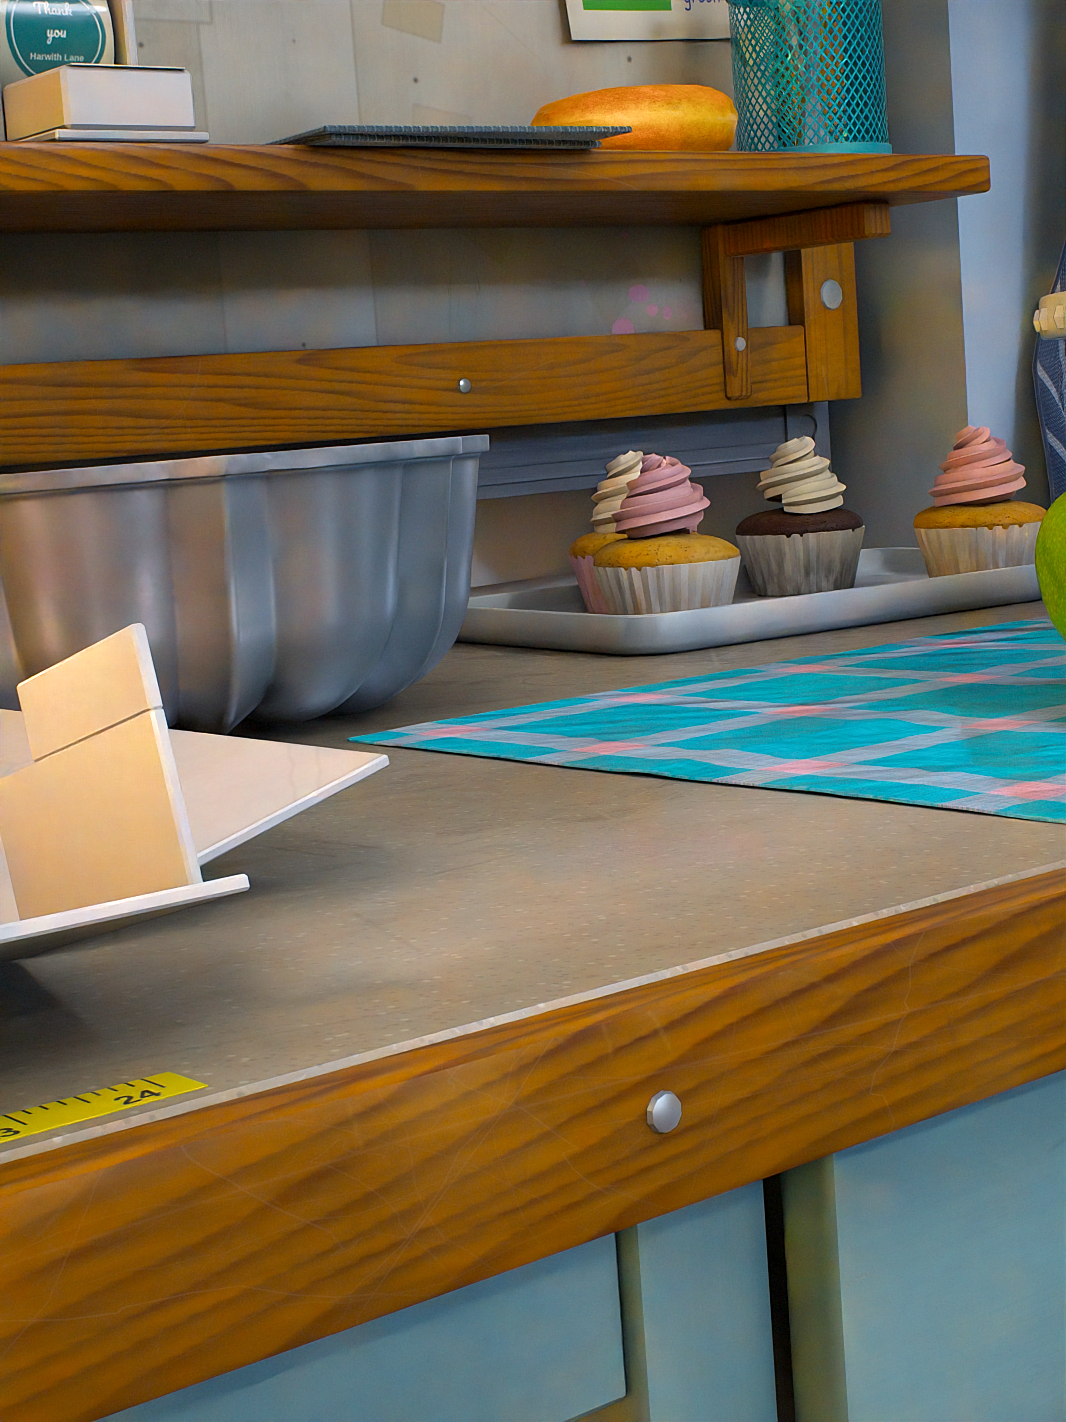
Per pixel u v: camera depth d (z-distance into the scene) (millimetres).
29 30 935
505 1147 400
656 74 1260
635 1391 489
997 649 915
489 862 563
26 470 1070
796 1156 444
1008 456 1137
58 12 943
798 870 527
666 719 781
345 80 1136
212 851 520
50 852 467
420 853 582
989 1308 529
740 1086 434
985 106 1327
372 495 786
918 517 1149
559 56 1217
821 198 1161
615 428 1290
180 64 1079
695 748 712
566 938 477
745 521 1201
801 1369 511
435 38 1168
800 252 1316
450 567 849
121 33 959
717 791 641
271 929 506
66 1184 348
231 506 754
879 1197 504
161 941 502
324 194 956
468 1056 396
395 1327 450
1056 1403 546
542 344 1203
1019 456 1362
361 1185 381
